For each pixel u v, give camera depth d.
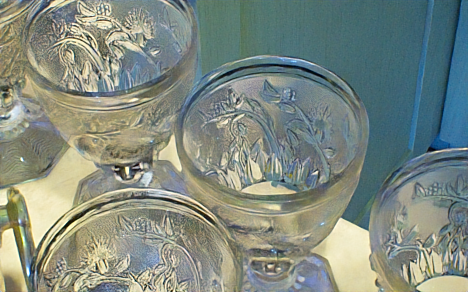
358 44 1.311
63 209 0.699
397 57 1.460
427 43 1.524
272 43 1.098
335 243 0.680
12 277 0.667
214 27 0.959
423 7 1.466
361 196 1.587
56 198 0.704
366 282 0.661
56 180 0.714
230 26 0.984
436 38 1.548
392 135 1.592
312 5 1.144
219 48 0.984
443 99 1.723
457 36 1.616
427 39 1.519
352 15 1.254
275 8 1.070
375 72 1.408
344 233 0.684
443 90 1.701
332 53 1.251
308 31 1.164
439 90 1.681
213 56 0.980
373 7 1.302
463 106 1.705
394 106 1.541
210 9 0.938
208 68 0.982
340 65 1.289
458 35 1.613
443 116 1.745
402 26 1.424
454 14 1.579
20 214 0.502
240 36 1.029
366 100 1.424
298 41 1.152
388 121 1.546
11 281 0.665
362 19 1.288
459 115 1.723
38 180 0.714
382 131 1.542
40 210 0.699
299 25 1.137
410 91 1.577
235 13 0.982
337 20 1.221
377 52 1.382
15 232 0.503
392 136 1.594
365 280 0.662
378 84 1.439
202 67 0.971
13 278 0.666
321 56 1.226
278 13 1.080
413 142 1.678
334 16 1.209
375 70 1.405
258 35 1.062
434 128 1.750
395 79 1.493
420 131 1.682
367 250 0.676
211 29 0.955
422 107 1.635
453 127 1.748
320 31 1.192
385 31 1.375
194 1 0.914
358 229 0.687
